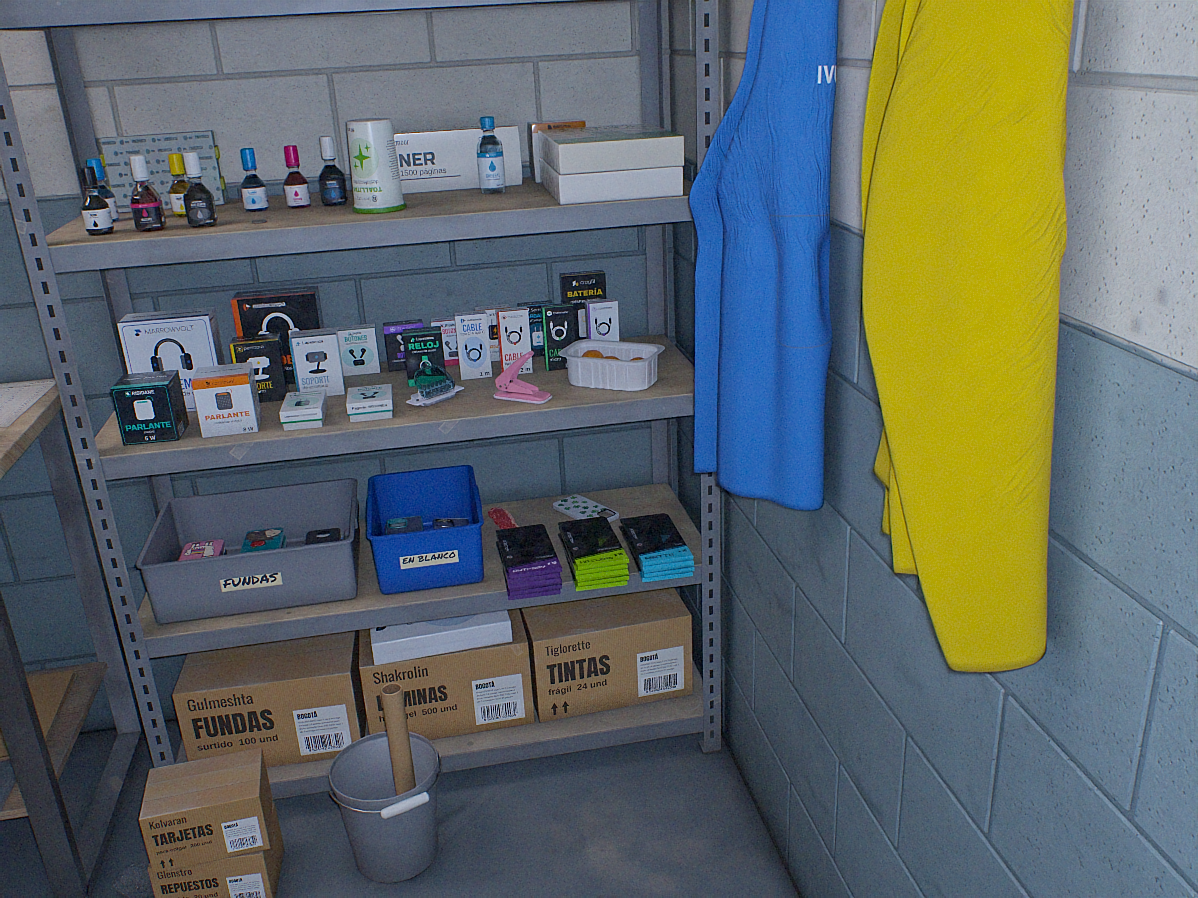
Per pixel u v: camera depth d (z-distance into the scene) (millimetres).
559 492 2434
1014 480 923
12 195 1617
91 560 2218
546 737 2180
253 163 1861
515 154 2018
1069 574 960
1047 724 1024
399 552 2000
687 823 2069
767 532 1835
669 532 2131
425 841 1962
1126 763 908
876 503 1365
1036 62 819
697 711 2237
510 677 2172
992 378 899
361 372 2156
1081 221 885
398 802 1872
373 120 1761
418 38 2028
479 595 2022
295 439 1842
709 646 2159
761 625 1934
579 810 2118
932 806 1301
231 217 1838
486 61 2069
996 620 965
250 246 1711
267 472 2289
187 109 1999
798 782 1824
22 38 1908
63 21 1547
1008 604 958
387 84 2048
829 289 1437
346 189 1907
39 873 2028
